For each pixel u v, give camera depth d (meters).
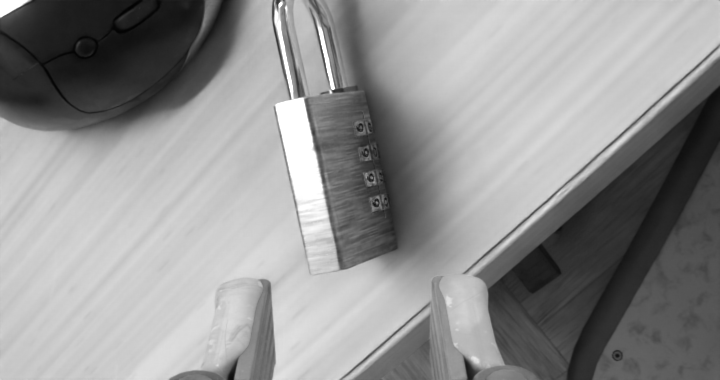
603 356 0.880
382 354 0.389
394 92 0.370
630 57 0.332
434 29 0.360
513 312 1.186
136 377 0.440
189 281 0.420
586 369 0.890
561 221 0.427
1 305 0.467
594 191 0.414
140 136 0.419
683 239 0.835
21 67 0.372
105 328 0.443
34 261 0.454
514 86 0.351
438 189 0.369
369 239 0.358
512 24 0.347
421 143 0.369
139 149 0.421
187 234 0.417
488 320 0.261
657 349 0.859
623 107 0.335
